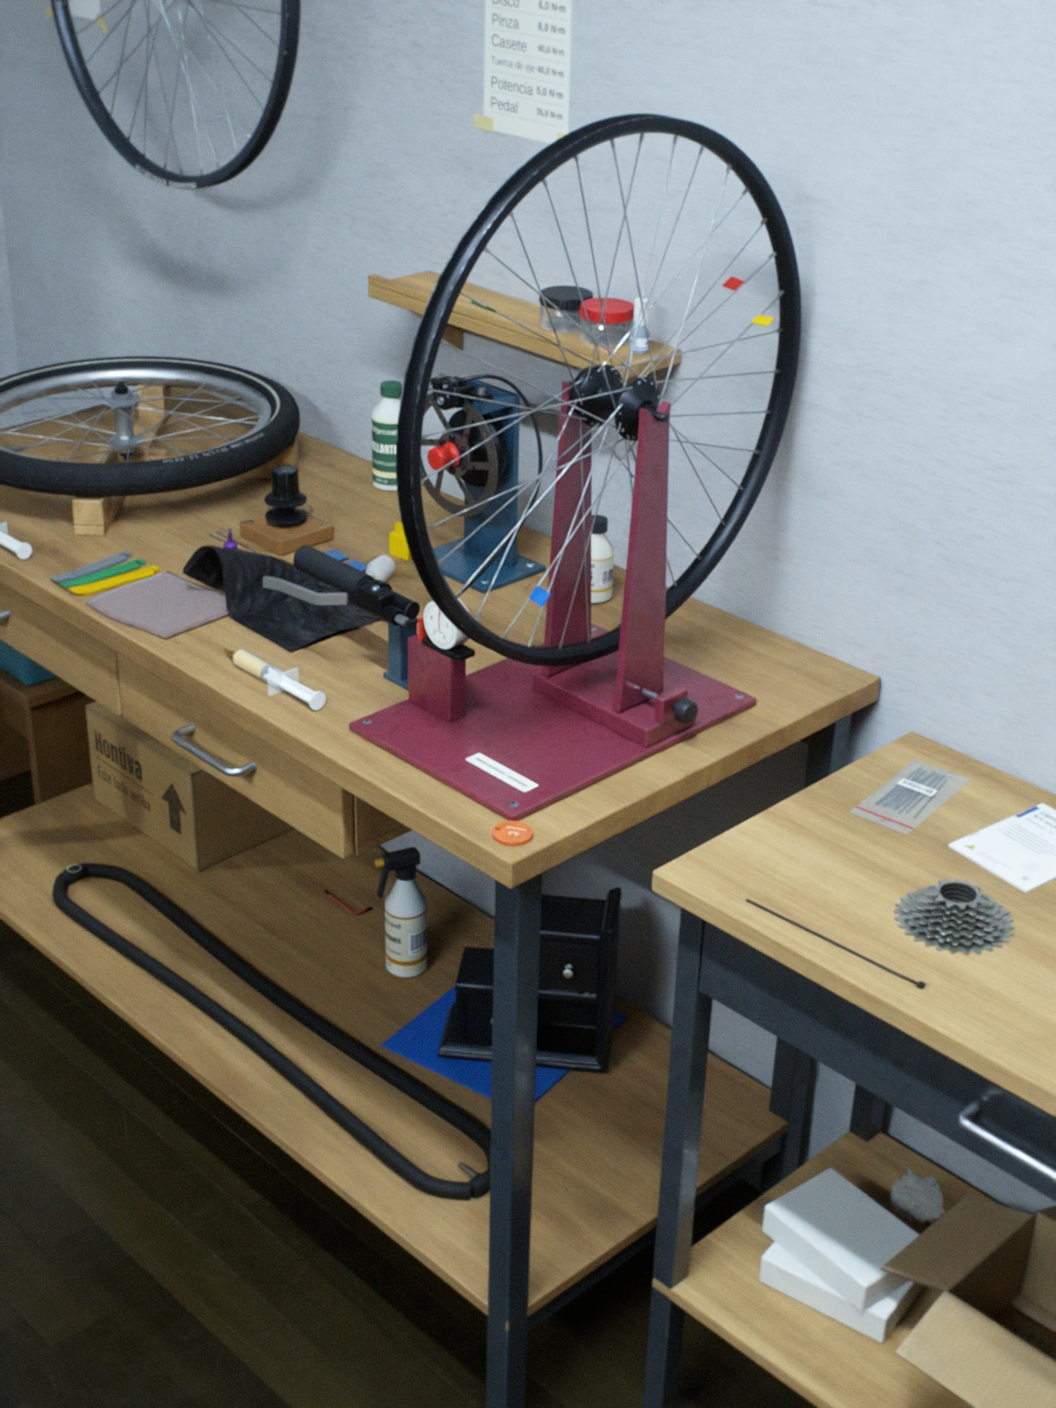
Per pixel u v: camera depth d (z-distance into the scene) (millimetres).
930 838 1975
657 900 2622
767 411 2124
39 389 2786
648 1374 2245
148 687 2271
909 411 2051
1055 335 1891
